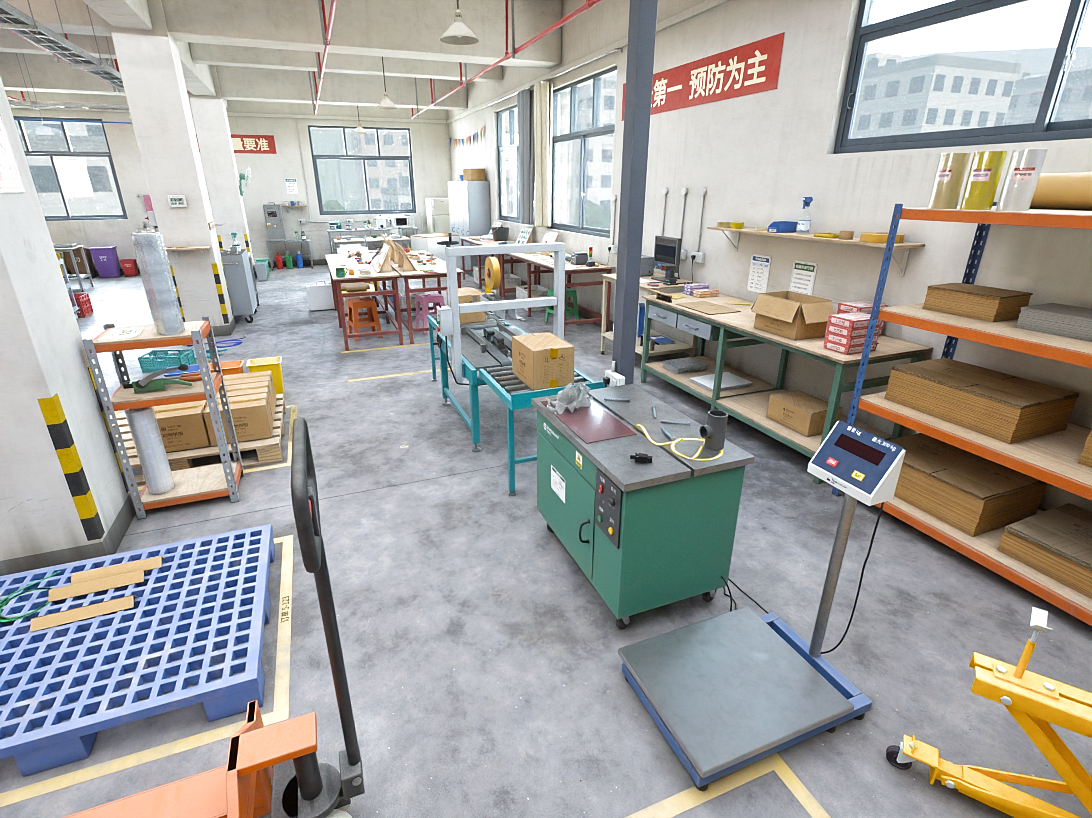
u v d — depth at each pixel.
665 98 5.313
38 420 2.378
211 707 1.871
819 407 3.576
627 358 2.949
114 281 10.762
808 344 3.361
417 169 12.983
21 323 2.244
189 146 6.041
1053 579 2.373
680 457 2.103
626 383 3.002
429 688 2.012
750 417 3.856
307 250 12.709
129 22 5.349
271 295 9.308
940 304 2.775
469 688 2.011
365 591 2.495
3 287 2.185
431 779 1.703
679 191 5.313
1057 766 1.444
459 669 2.091
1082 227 2.048
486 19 6.722
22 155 2.420
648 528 2.057
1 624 2.139
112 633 2.081
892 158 3.364
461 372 3.725
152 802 1.561
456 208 11.489
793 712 1.774
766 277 4.430
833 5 3.584
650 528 2.061
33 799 1.653
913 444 3.113
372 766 1.742
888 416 2.870
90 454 2.651
